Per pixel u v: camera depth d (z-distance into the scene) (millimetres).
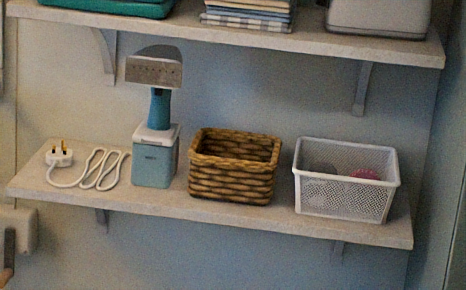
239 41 1640
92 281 2156
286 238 2067
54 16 1663
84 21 1660
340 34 1695
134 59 1718
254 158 1931
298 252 2075
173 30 1647
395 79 1921
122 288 2154
